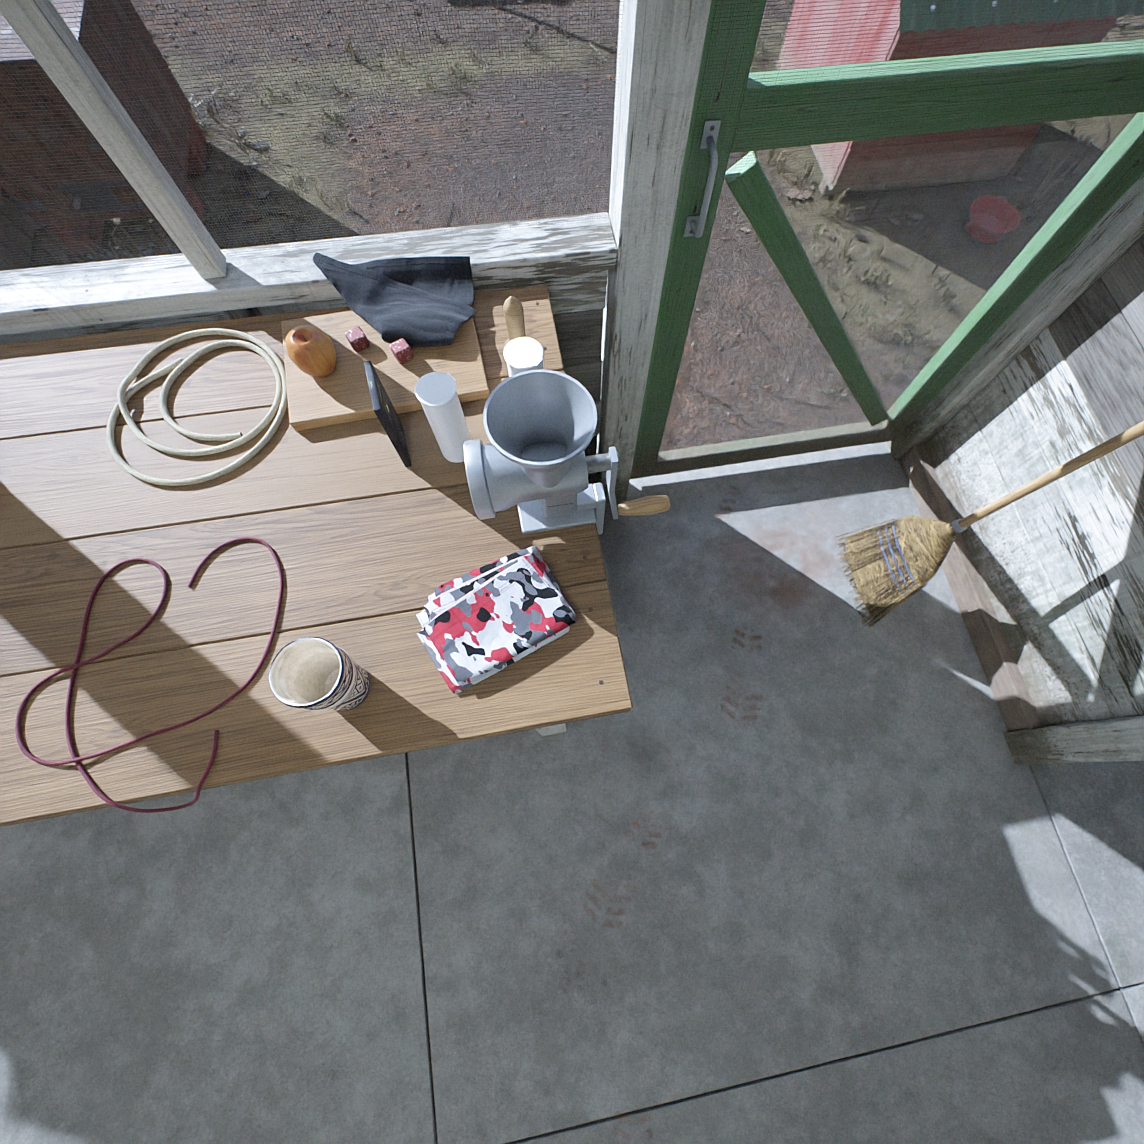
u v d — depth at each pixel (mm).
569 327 1120
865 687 1612
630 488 1787
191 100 2282
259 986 1327
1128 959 1417
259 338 873
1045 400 1347
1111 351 1182
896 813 1506
